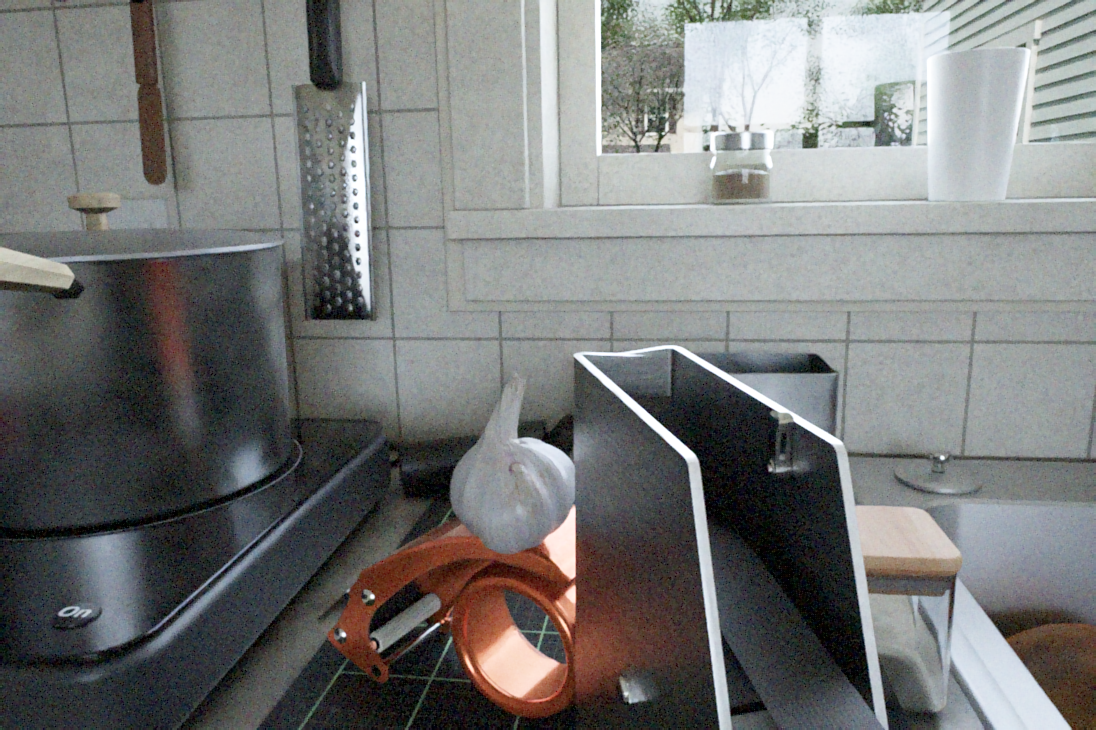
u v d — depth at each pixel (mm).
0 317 416
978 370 721
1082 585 628
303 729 373
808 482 231
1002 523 630
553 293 752
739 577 238
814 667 207
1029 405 720
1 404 427
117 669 330
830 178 814
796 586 241
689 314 747
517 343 776
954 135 690
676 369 323
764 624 221
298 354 811
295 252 789
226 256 472
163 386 452
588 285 746
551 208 747
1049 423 721
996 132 678
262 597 434
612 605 280
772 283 722
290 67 752
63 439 434
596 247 737
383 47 736
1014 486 656
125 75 776
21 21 780
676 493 215
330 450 584
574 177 848
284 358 553
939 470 668
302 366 813
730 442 279
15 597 374
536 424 702
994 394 723
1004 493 642
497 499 319
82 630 344
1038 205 662
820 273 714
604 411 276
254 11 746
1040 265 687
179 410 460
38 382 426
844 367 737
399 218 767
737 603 228
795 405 647
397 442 815
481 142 730
